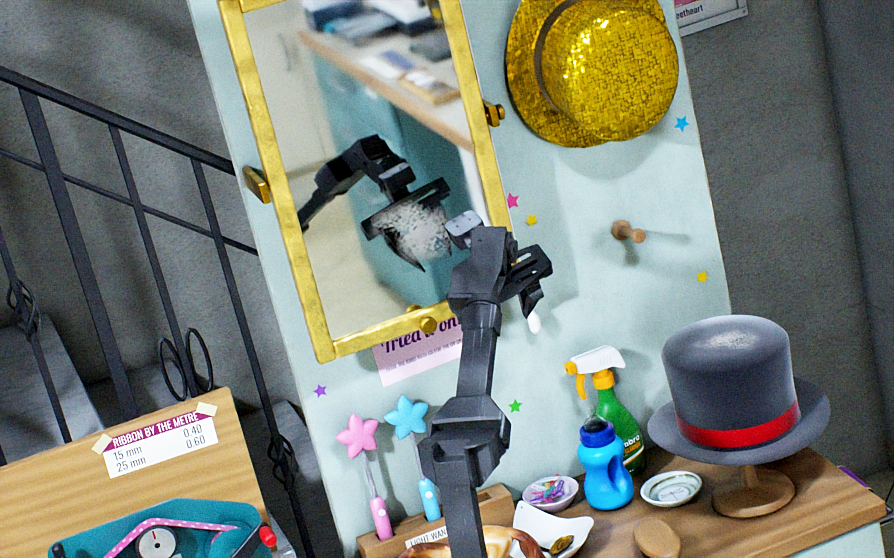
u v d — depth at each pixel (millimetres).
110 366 2952
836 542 2896
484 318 2521
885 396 4548
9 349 3709
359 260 2842
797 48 4237
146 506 2959
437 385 3043
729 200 4289
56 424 3326
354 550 3077
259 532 2858
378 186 2819
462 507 2395
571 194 3025
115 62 3756
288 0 2697
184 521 2878
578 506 3086
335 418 3001
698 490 3000
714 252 3138
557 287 3063
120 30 3742
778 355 2821
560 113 2972
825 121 4312
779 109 4266
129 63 3766
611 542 2961
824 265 4419
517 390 3092
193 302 3948
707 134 4225
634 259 3094
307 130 2759
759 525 2908
